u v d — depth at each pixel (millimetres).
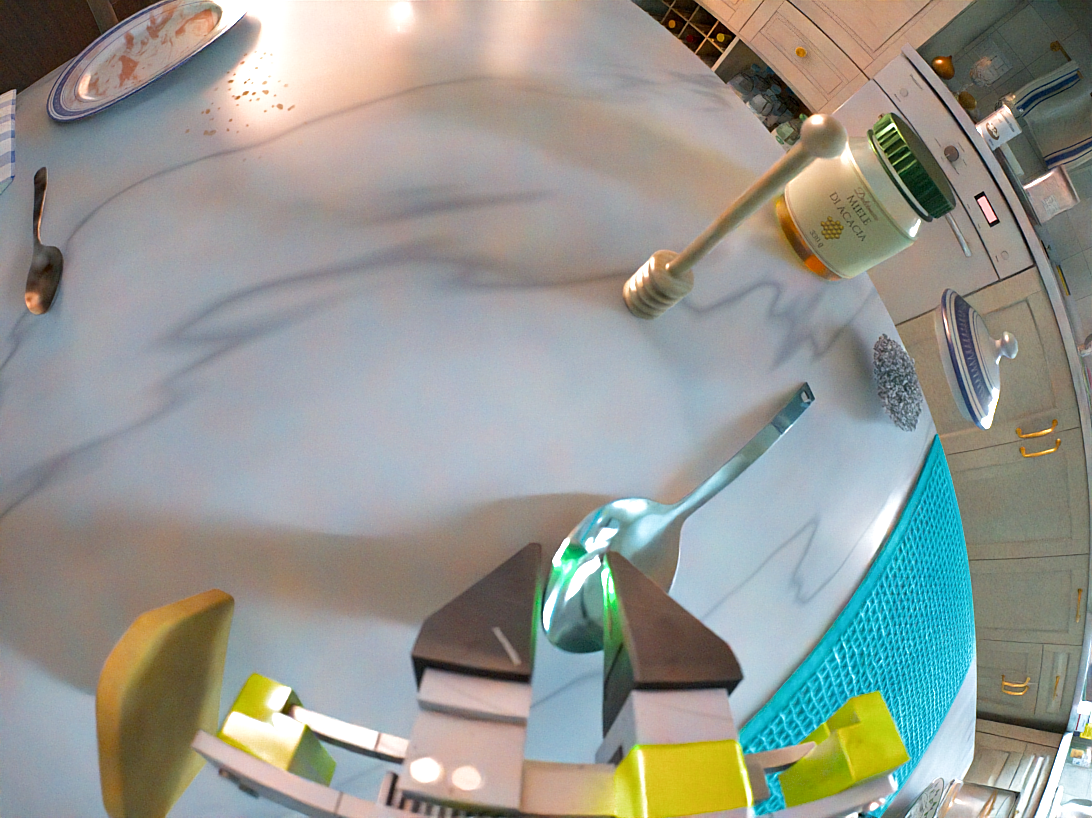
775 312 198
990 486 784
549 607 118
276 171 137
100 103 96
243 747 56
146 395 107
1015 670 711
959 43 468
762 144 238
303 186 140
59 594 76
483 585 105
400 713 114
